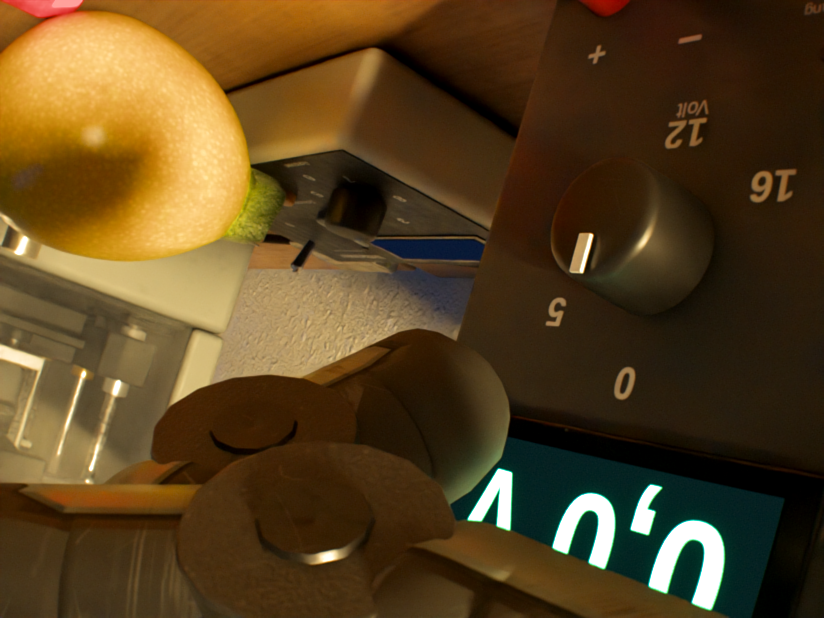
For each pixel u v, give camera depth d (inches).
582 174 4.90
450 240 13.00
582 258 4.59
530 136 6.43
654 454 4.55
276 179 12.58
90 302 23.07
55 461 23.81
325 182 11.99
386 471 2.02
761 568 3.80
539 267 5.86
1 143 9.30
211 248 21.10
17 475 19.39
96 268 19.35
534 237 6.01
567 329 5.46
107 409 22.20
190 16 11.35
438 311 23.84
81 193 9.57
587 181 4.84
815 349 4.04
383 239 14.29
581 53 6.28
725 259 4.67
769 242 4.47
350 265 19.89
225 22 11.27
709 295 4.68
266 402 2.97
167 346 23.18
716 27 5.27
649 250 4.45
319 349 28.16
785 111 4.64
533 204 6.14
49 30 9.54
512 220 6.26
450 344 3.44
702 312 4.68
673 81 5.43
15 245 14.83
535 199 6.14
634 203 4.49
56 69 9.20
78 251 10.51
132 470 2.69
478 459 3.28
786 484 3.88
